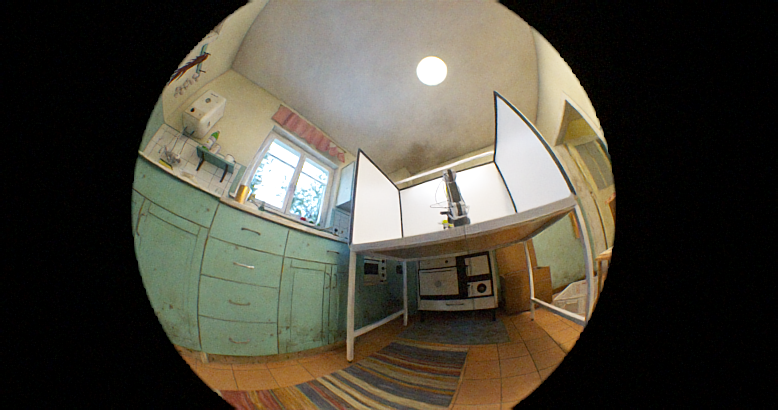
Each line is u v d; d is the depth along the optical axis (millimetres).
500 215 1156
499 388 170
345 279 1007
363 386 388
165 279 165
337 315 851
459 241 783
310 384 348
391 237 1506
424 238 650
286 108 1394
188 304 224
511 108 576
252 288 513
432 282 1447
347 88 1433
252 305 480
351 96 1536
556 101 616
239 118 993
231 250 486
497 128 952
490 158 1983
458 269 1349
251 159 1100
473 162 2179
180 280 234
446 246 915
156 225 179
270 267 624
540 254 1114
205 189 414
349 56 1067
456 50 873
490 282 1073
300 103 1552
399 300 1733
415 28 742
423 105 1610
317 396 277
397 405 253
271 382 274
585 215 652
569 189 298
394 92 1480
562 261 843
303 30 705
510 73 863
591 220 526
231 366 237
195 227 360
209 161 731
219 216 471
